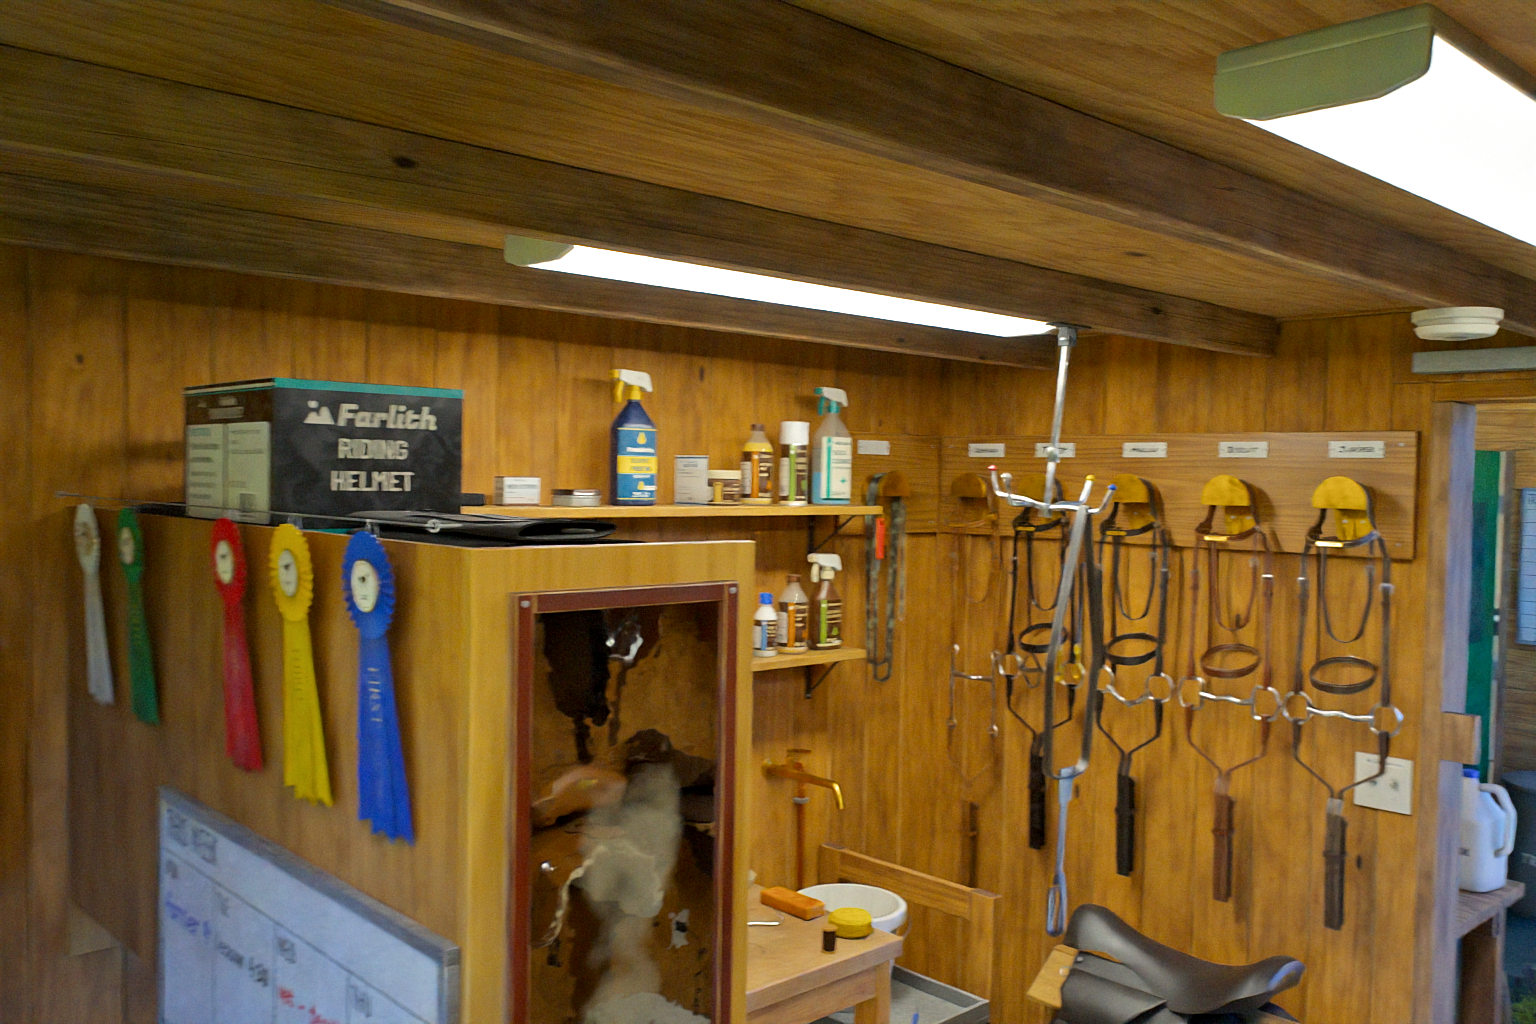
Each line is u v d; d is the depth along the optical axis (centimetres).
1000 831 346.0
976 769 351.8
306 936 136.8
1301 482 282.4
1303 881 285.2
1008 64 116.5
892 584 337.3
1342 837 271.8
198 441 175.8
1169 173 142.8
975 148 119.0
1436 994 267.6
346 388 163.0
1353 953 277.3
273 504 157.2
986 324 258.9
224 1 104.4
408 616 122.3
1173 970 263.4
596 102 130.9
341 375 238.9
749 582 136.4
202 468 174.8
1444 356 257.2
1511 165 124.2
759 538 313.5
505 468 263.8
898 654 350.8
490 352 260.4
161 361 217.1
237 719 149.7
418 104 132.8
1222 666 298.8
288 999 140.5
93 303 209.5
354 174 138.9
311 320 234.6
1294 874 286.7
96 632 189.1
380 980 124.2
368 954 126.1
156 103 124.9
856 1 101.8
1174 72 117.9
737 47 98.6
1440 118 109.6
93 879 198.4
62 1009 210.3
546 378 269.8
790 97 102.6
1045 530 318.8
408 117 137.8
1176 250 208.0
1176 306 258.5
